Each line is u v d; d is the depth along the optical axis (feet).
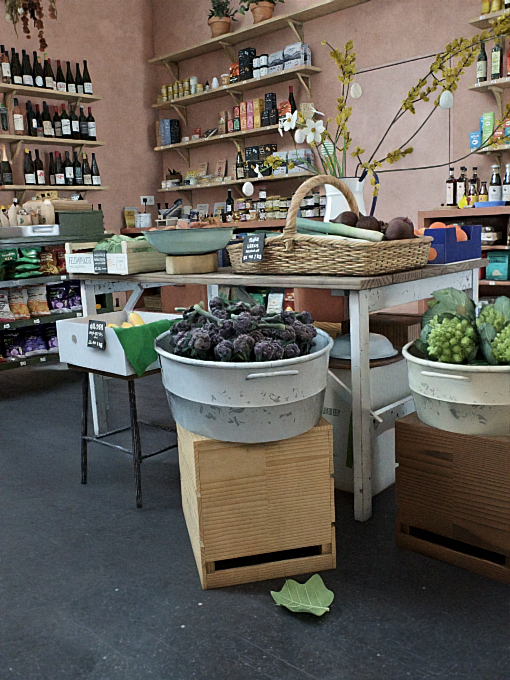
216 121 19.512
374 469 6.962
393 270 6.334
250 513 5.334
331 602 5.015
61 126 18.191
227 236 7.661
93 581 5.577
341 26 16.060
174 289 19.140
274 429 4.997
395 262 6.340
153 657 4.544
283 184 18.144
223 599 5.210
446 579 5.339
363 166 7.887
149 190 21.206
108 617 5.043
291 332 5.273
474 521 5.337
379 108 15.720
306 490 5.408
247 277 6.805
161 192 21.579
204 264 7.683
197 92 18.952
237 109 18.346
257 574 5.441
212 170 19.970
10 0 15.054
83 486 7.690
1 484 7.880
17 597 5.387
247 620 4.917
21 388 12.841
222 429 5.058
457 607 4.949
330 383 6.728
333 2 15.392
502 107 13.683
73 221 12.958
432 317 6.122
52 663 4.533
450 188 13.901
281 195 18.259
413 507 5.725
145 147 20.938
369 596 5.152
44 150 18.360
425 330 5.759
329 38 16.351
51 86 17.621
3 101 17.366
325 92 16.697
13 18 15.700
